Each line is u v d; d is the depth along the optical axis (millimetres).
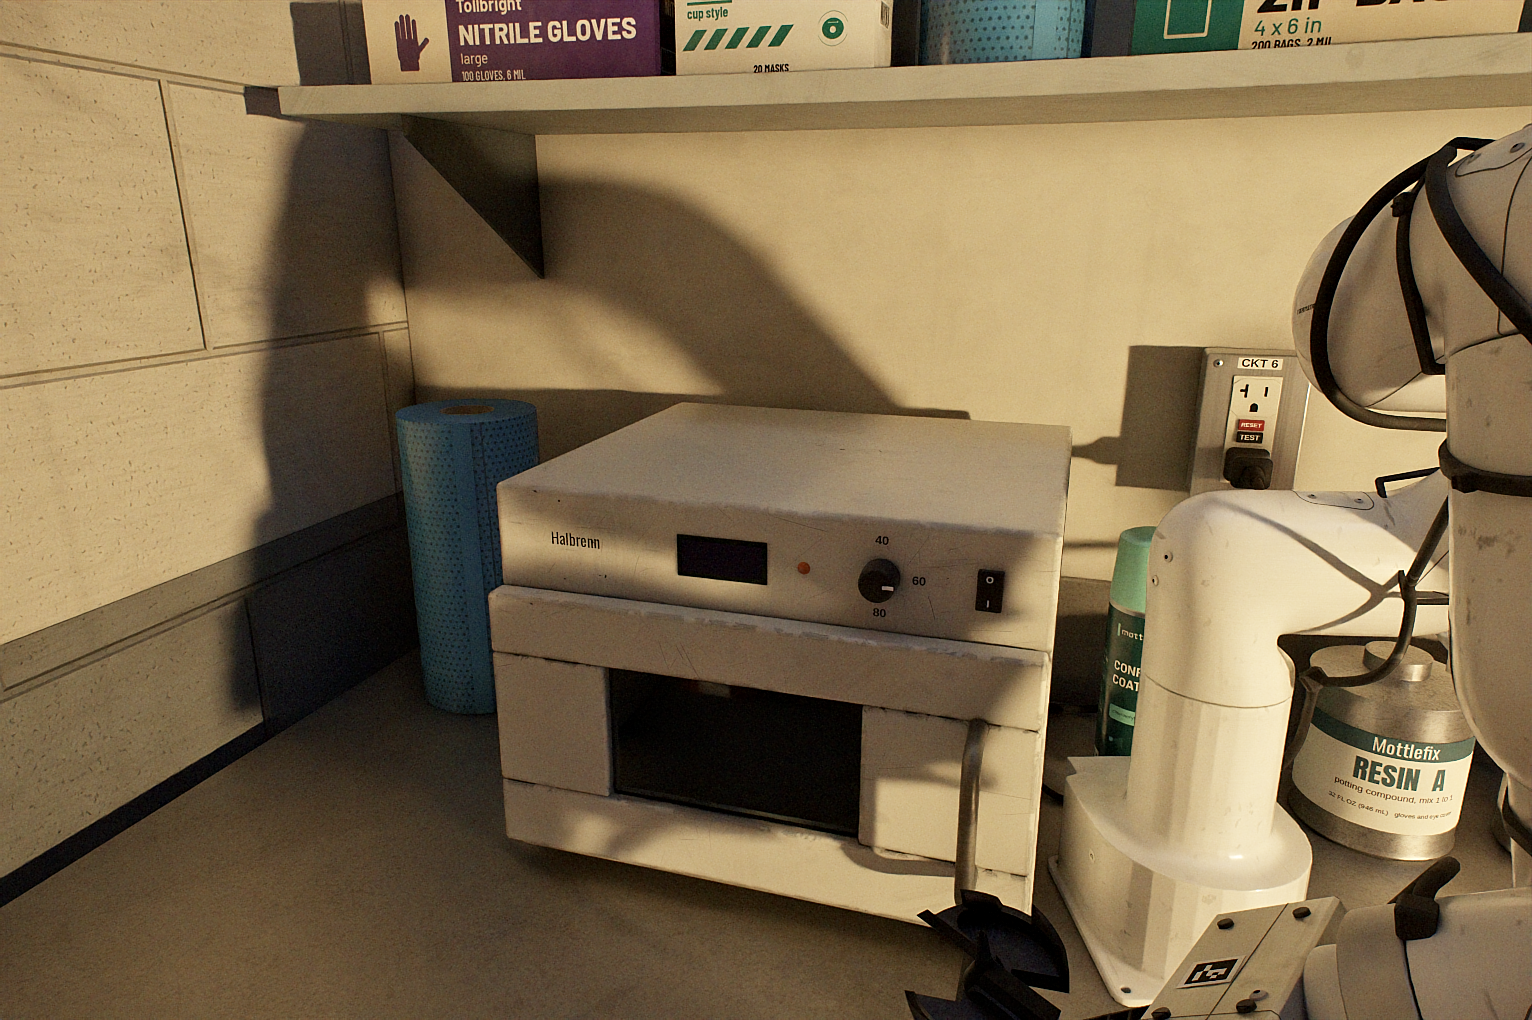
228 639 839
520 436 843
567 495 595
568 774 627
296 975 582
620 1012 554
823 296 885
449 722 868
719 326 922
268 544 871
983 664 524
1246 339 794
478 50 744
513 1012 554
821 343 898
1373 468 793
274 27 834
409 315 1018
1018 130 802
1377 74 559
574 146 917
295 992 570
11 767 679
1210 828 558
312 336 900
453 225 976
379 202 969
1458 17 581
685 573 584
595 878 664
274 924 624
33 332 668
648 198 909
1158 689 561
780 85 654
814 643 550
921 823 560
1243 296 787
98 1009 561
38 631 687
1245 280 783
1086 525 871
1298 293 397
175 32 749
